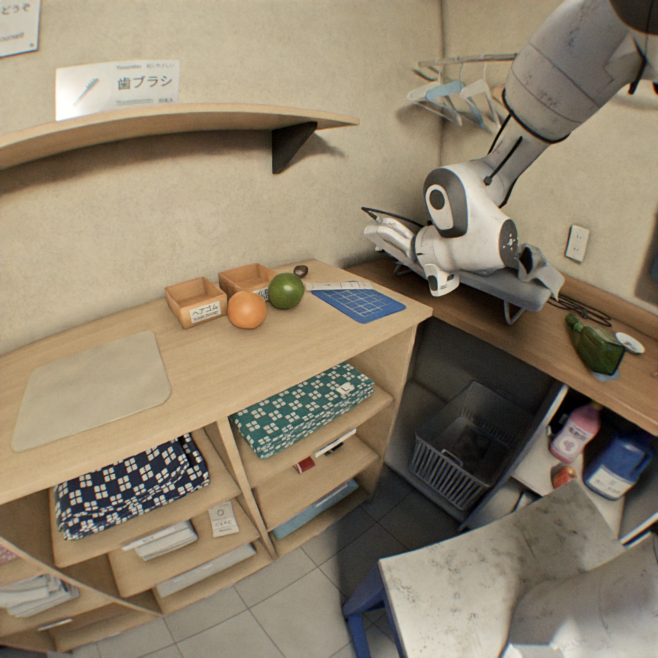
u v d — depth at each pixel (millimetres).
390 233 511
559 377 492
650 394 371
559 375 491
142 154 479
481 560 263
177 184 561
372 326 537
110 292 556
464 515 893
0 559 213
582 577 144
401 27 677
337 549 878
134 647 431
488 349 1203
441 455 928
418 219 1163
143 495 426
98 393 347
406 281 880
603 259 697
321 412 643
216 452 583
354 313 575
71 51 265
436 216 406
